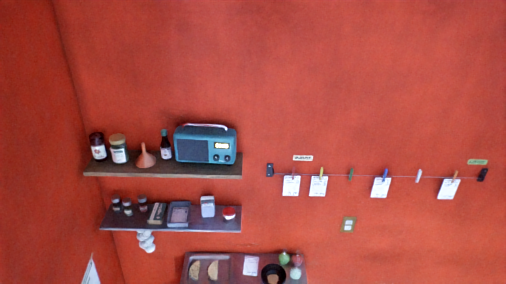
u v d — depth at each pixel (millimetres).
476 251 2025
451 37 1366
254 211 1851
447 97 1503
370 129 1586
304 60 1413
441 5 1303
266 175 1719
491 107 1529
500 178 1740
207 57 1405
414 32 1355
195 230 1680
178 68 1429
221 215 1763
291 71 1438
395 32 1355
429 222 1899
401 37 1365
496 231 1938
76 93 1486
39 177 1180
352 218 1874
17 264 1049
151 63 1417
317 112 1539
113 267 1941
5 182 997
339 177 1732
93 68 1427
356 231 1934
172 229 1678
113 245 1946
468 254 2038
